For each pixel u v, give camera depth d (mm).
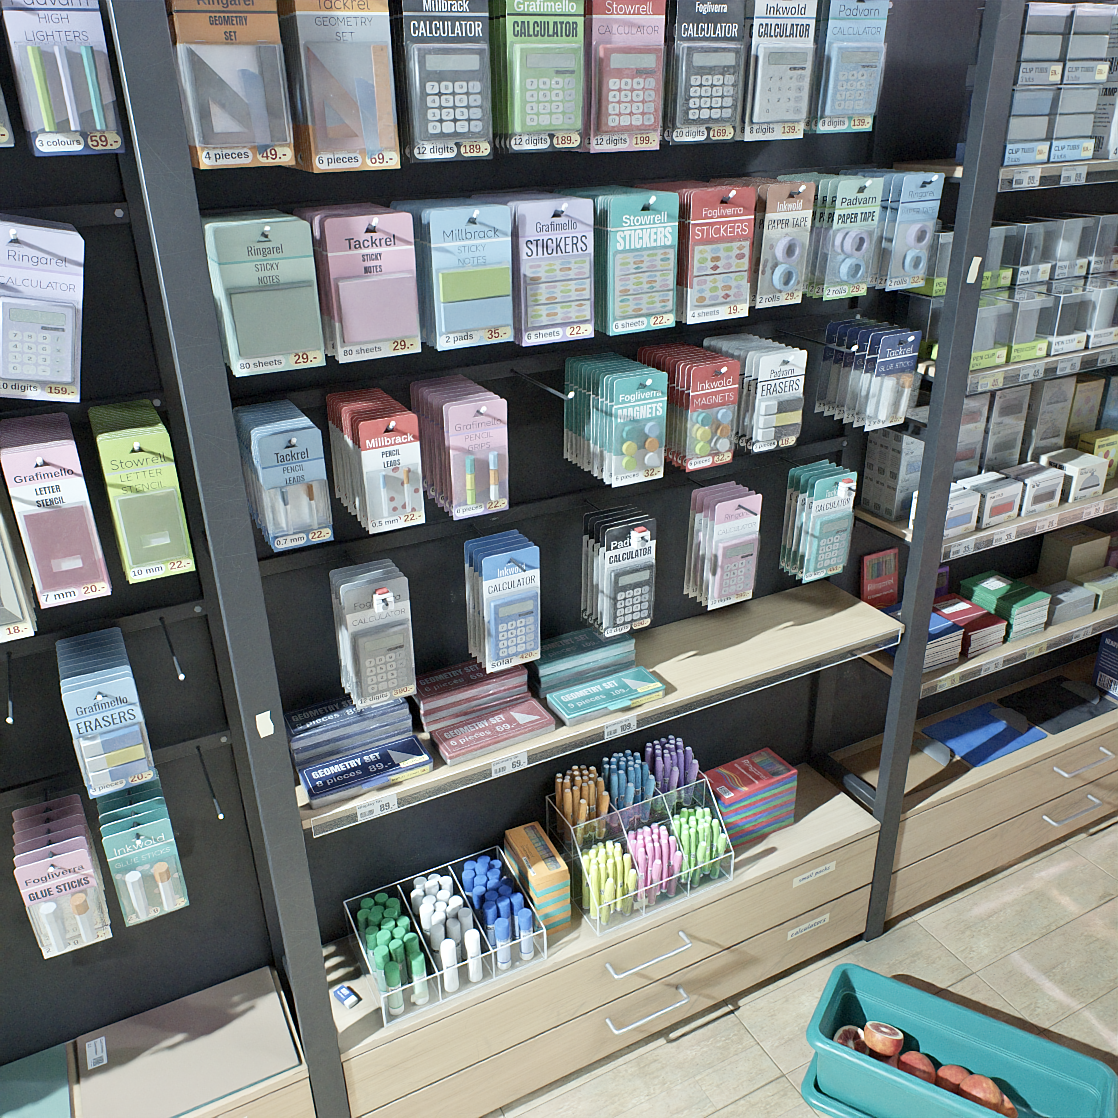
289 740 1483
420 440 1457
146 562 1205
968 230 1568
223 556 1200
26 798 1416
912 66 1695
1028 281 1847
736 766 2033
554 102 1215
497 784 1855
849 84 1408
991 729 2352
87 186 1202
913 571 1831
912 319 1810
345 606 1375
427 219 1217
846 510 1770
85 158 1191
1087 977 2111
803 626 1881
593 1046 1894
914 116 1736
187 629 1465
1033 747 2291
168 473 1177
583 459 1560
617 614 1600
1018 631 2104
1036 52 1530
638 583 1593
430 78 1140
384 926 1697
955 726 2367
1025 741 2307
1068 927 2237
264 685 1289
